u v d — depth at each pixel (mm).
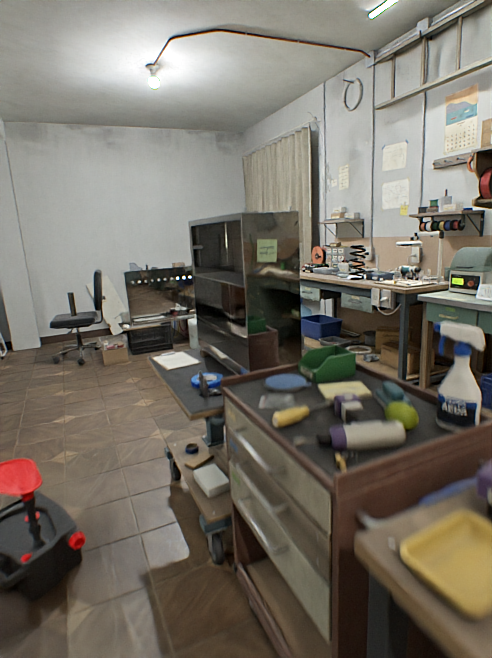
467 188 2670
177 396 1479
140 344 4422
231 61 3269
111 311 5294
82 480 2139
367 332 3521
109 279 5247
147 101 4120
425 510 588
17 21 2480
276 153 4711
